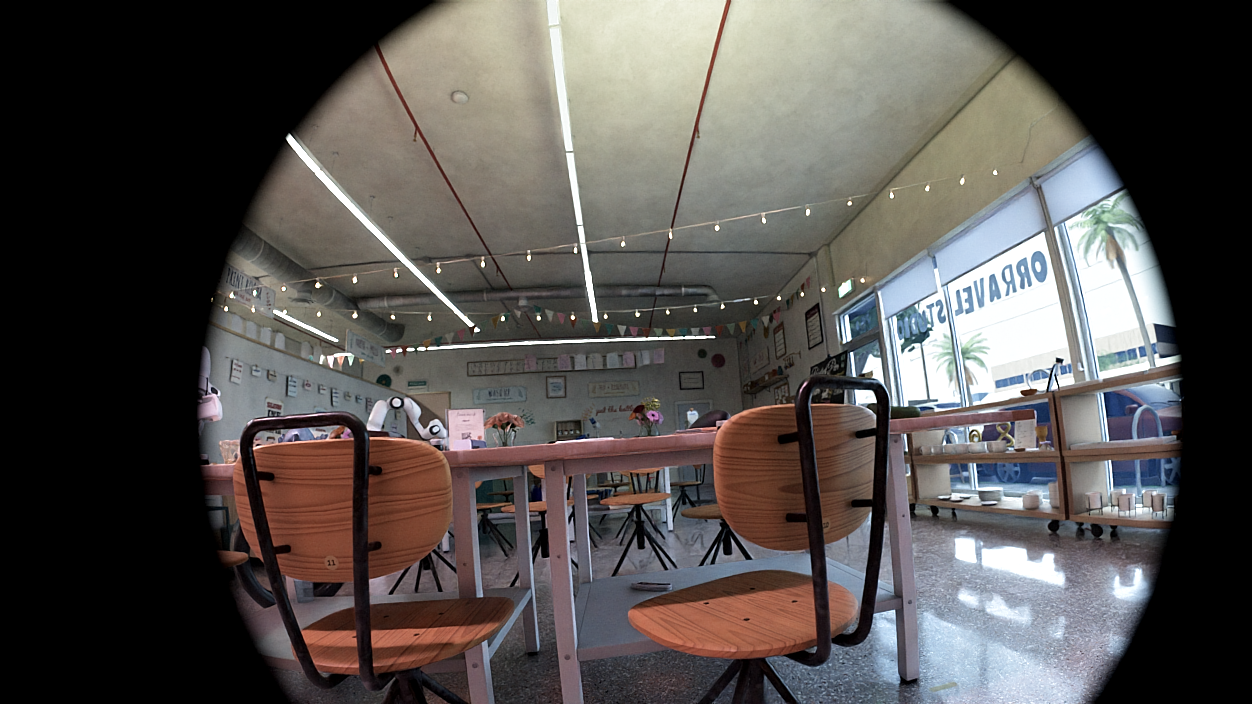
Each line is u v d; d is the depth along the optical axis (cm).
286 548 56.6
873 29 267.9
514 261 594.4
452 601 93.1
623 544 368.4
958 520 338.2
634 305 812.2
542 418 992.2
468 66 274.6
